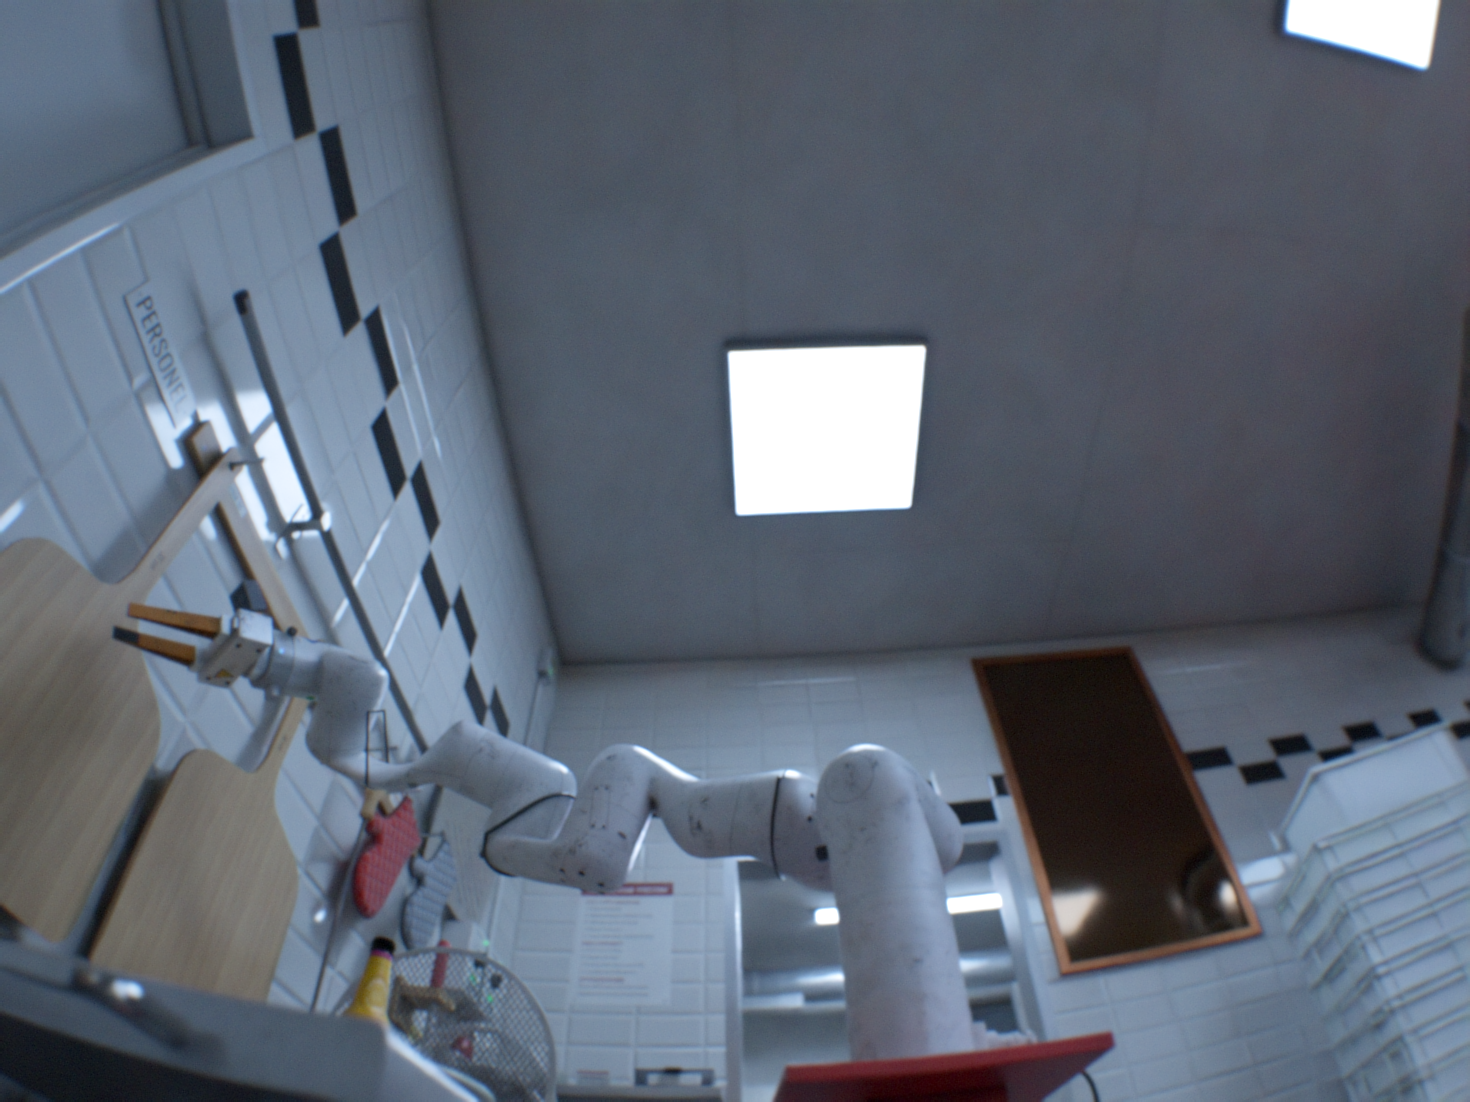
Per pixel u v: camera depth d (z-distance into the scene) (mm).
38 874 576
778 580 2937
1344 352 2356
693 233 2146
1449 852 1338
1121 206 2086
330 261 1359
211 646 799
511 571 2561
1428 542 2923
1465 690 2717
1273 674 2933
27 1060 350
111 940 661
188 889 817
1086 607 3072
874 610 3043
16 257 601
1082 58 1826
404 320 1726
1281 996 1884
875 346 2325
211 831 887
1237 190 2031
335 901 1253
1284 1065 1711
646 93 1899
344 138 1372
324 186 1312
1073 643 3169
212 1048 265
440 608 1920
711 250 2178
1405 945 1239
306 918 1147
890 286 2254
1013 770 2662
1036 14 1760
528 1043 1975
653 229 2135
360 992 673
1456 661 2771
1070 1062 433
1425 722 2620
